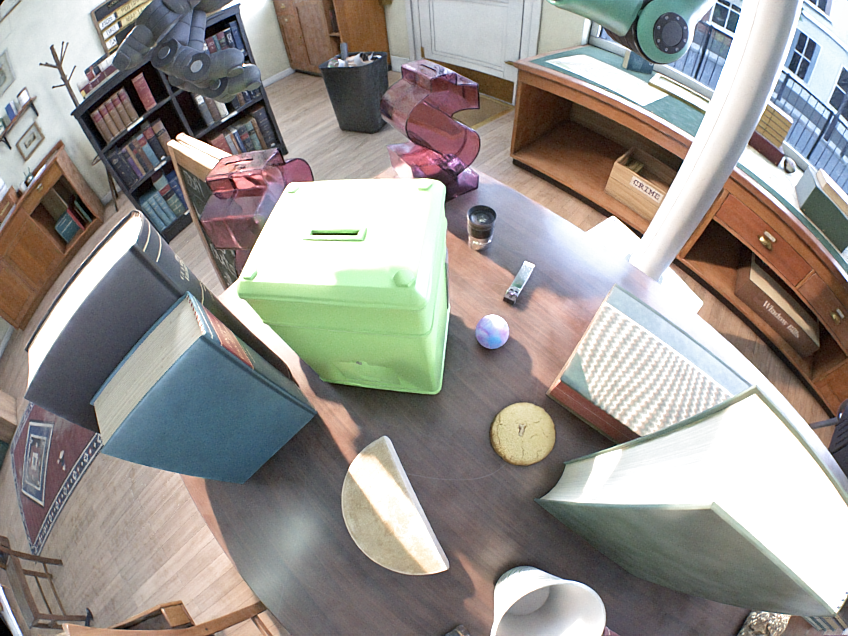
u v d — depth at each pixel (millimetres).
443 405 334
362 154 1819
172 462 186
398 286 179
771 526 56
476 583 242
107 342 142
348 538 266
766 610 61
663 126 920
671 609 195
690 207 646
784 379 1006
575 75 1093
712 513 65
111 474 885
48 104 869
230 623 468
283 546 258
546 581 169
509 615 215
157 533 792
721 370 278
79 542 640
